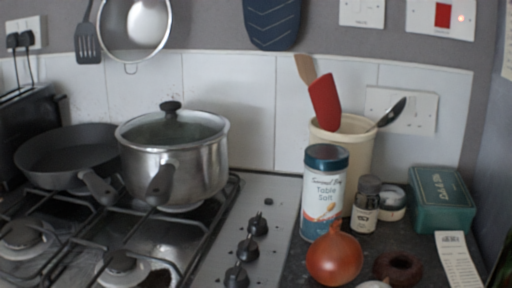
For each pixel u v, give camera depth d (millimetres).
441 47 697
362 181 610
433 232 627
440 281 519
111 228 643
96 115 916
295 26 702
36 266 523
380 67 735
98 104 903
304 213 623
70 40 861
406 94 710
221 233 639
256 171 871
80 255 565
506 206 530
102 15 819
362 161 659
